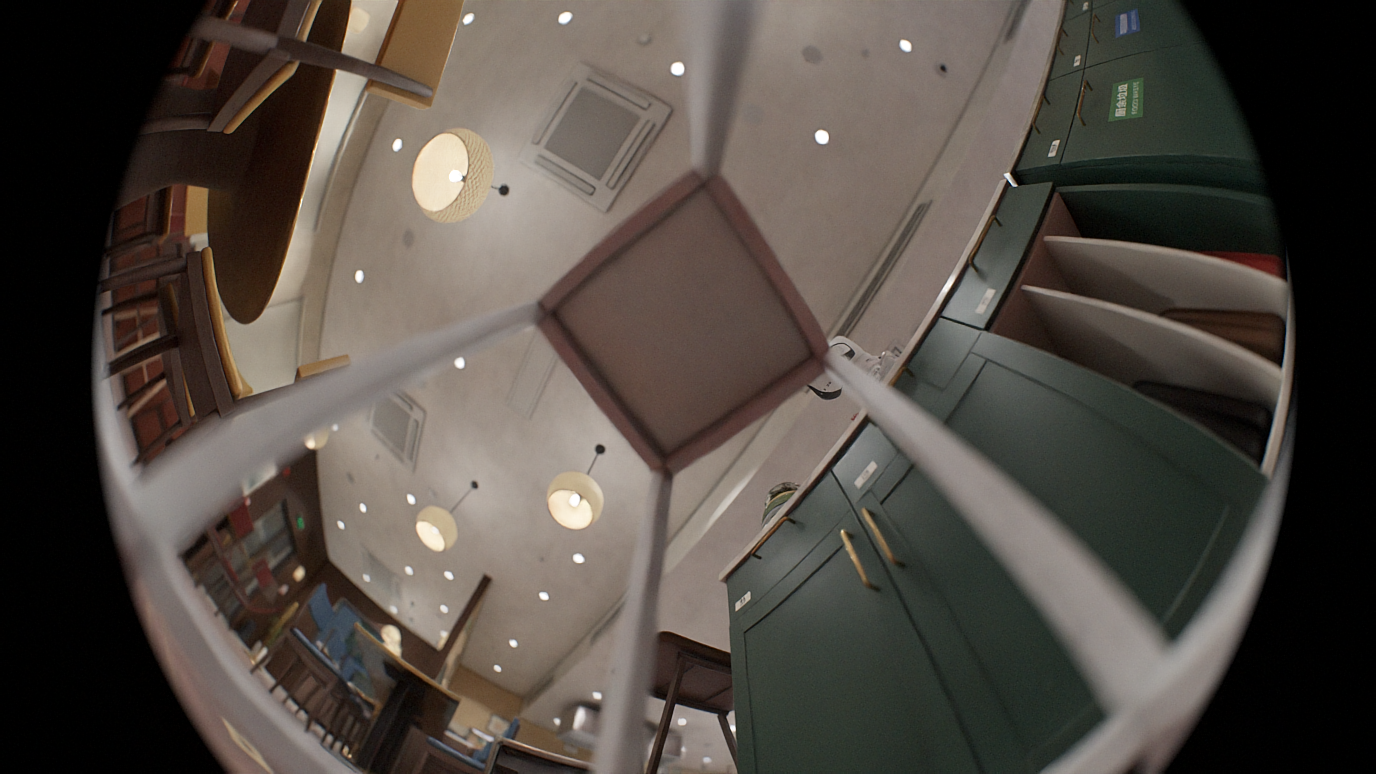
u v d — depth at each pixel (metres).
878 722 0.322
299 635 0.751
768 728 0.467
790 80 2.226
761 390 0.605
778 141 2.386
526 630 4.072
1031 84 1.628
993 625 0.282
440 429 3.138
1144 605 0.104
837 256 2.633
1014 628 0.252
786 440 2.606
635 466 3.187
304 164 0.453
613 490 3.270
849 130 2.329
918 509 0.520
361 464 3.351
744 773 0.414
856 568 0.566
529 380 2.945
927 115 2.227
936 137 2.281
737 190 2.509
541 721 4.464
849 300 2.731
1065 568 0.108
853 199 2.496
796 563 0.731
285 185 0.452
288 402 0.126
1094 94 0.314
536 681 4.597
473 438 3.152
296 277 2.122
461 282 2.714
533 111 2.304
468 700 4.158
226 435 0.075
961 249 2.157
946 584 0.387
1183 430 0.129
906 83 2.153
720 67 0.170
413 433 3.120
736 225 0.502
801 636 0.575
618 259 0.546
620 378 0.602
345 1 0.302
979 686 0.240
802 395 2.683
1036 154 0.526
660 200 0.493
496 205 2.530
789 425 2.612
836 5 1.961
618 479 3.232
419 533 2.504
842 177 2.449
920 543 0.476
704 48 0.153
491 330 0.385
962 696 0.250
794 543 0.782
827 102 2.268
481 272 2.692
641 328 0.577
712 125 0.266
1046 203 0.478
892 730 0.295
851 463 0.764
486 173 1.786
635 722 0.218
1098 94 0.301
